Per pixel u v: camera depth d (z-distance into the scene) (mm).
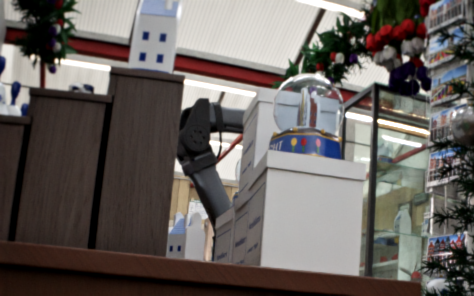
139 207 691
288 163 785
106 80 5917
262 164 807
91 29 3801
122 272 656
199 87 6139
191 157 1324
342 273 788
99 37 3824
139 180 695
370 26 3077
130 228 686
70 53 3499
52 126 677
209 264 678
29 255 635
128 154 695
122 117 697
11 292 635
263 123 962
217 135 6715
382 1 2676
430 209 1852
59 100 682
